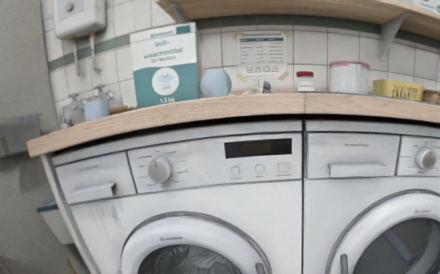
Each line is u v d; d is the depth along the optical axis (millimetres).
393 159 495
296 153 459
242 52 803
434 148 493
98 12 526
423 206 528
